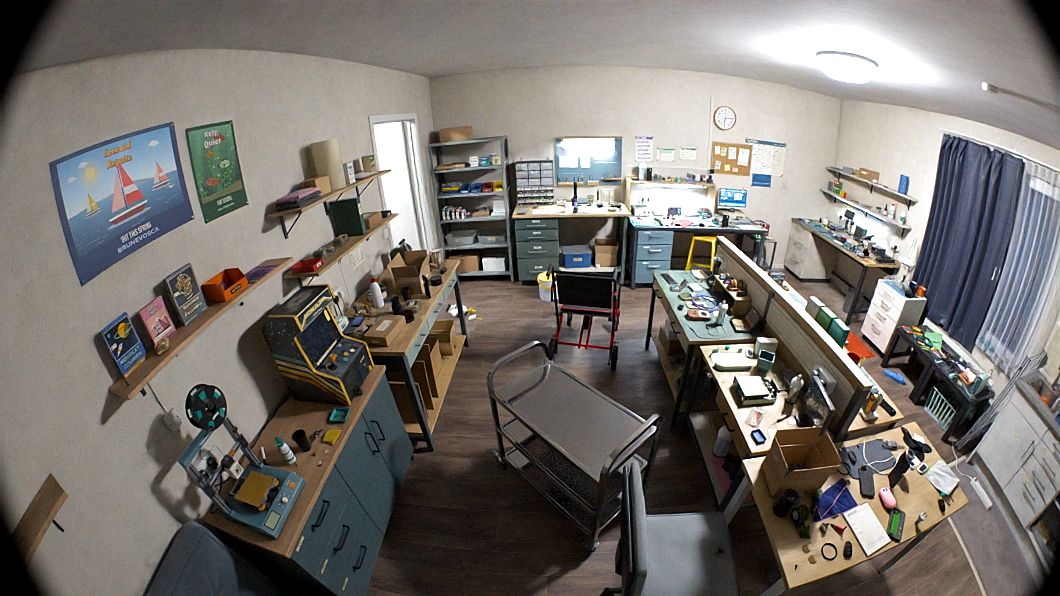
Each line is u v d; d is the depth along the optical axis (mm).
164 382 905
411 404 2302
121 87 555
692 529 1299
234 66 1107
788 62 2156
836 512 970
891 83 1681
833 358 1364
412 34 1747
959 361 1852
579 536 1755
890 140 2722
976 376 1614
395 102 2943
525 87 3771
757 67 2677
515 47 2505
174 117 857
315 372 1499
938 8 427
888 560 1161
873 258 3021
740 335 2025
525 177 4146
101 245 622
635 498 1054
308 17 1058
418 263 2638
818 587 1212
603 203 4310
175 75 794
